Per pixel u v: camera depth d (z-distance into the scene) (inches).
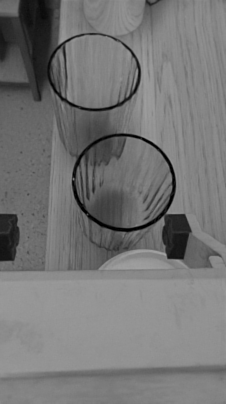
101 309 4.22
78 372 3.61
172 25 14.85
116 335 3.94
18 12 36.22
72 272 4.75
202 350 3.83
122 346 3.83
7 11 36.09
